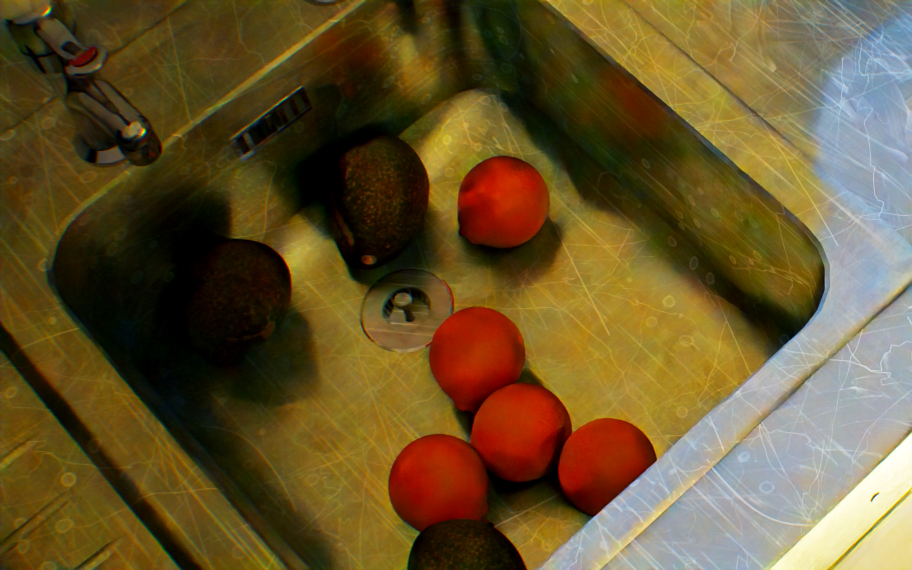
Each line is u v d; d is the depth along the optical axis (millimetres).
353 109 1192
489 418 1105
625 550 950
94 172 1067
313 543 1118
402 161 1182
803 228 1050
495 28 1209
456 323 1135
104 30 1124
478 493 1095
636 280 1221
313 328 1203
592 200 1246
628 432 1101
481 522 1068
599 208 1243
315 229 1228
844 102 1095
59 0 962
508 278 1223
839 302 1023
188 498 962
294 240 1220
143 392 1019
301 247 1225
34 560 950
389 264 1228
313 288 1218
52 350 1007
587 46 1122
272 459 1154
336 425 1167
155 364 1162
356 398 1177
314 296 1215
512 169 1193
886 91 1099
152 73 1104
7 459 977
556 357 1193
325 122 1179
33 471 976
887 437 983
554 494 1143
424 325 1203
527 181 1193
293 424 1167
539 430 1103
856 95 1097
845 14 1128
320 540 1121
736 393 994
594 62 1130
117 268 1109
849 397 995
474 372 1126
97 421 985
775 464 975
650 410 1173
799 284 1101
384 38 1172
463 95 1266
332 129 1189
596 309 1211
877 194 1062
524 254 1232
